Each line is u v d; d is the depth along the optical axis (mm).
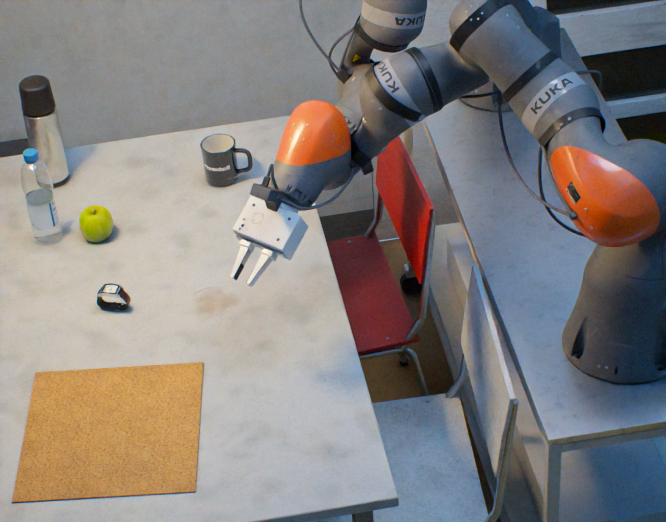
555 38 3880
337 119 3117
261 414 3105
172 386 3181
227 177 3697
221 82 4335
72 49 4204
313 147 3098
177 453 3032
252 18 4237
